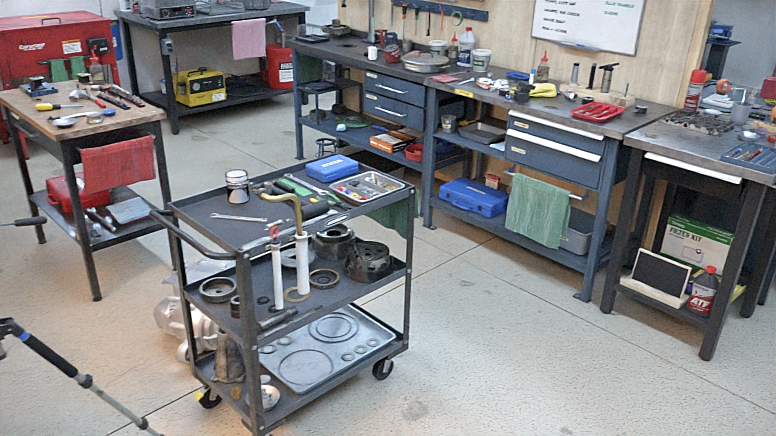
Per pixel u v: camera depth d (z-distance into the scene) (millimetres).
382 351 2490
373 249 2487
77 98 3089
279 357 2491
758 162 2409
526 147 3151
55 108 2975
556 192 3011
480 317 3045
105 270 3349
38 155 4776
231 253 1843
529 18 3549
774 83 3223
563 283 3333
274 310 2192
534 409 2501
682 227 3118
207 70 5560
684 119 2826
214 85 5371
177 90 5372
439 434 2374
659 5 3024
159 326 2788
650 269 2944
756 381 2677
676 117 2877
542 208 3102
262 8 5436
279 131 5381
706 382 2665
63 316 2979
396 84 3793
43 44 4499
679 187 3170
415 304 3131
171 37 5727
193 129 5378
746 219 2479
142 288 3204
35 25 4470
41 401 2482
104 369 2656
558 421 2446
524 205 3175
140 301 3102
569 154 2985
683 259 3164
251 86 5953
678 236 3147
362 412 2466
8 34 4330
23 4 4837
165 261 3444
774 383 2669
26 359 2701
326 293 2300
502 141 3496
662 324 3026
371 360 2457
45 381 2583
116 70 4924
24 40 4409
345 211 2146
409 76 3675
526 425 2424
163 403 2486
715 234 3011
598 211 2966
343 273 2424
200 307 2173
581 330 2970
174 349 2782
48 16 4799
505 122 3797
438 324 2987
